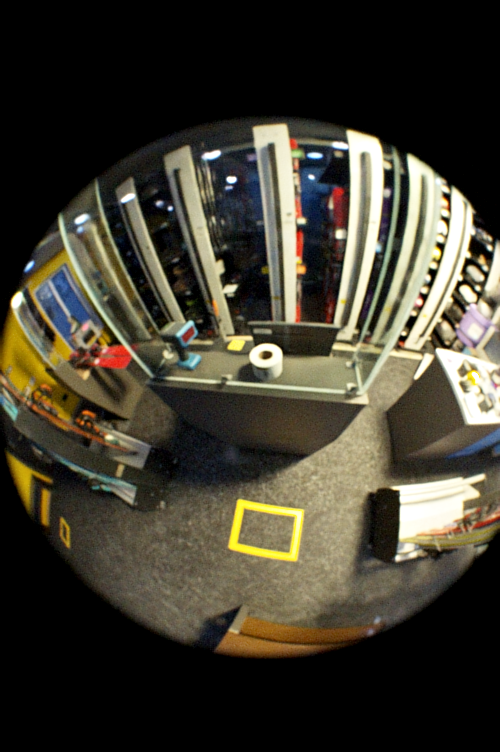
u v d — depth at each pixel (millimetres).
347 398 394
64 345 1736
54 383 1378
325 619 458
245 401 470
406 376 1631
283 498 1130
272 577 772
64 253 1030
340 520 977
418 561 584
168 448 1434
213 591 689
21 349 653
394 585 518
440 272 925
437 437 713
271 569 813
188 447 1431
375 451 1238
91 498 1072
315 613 520
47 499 804
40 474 848
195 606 567
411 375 1630
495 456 782
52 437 348
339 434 571
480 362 662
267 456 1335
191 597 626
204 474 1281
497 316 788
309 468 1243
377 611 377
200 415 638
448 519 629
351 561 768
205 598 637
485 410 442
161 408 1711
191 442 1458
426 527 673
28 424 223
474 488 592
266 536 972
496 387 507
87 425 872
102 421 1522
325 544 887
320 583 699
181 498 1162
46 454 337
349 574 704
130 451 1216
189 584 709
